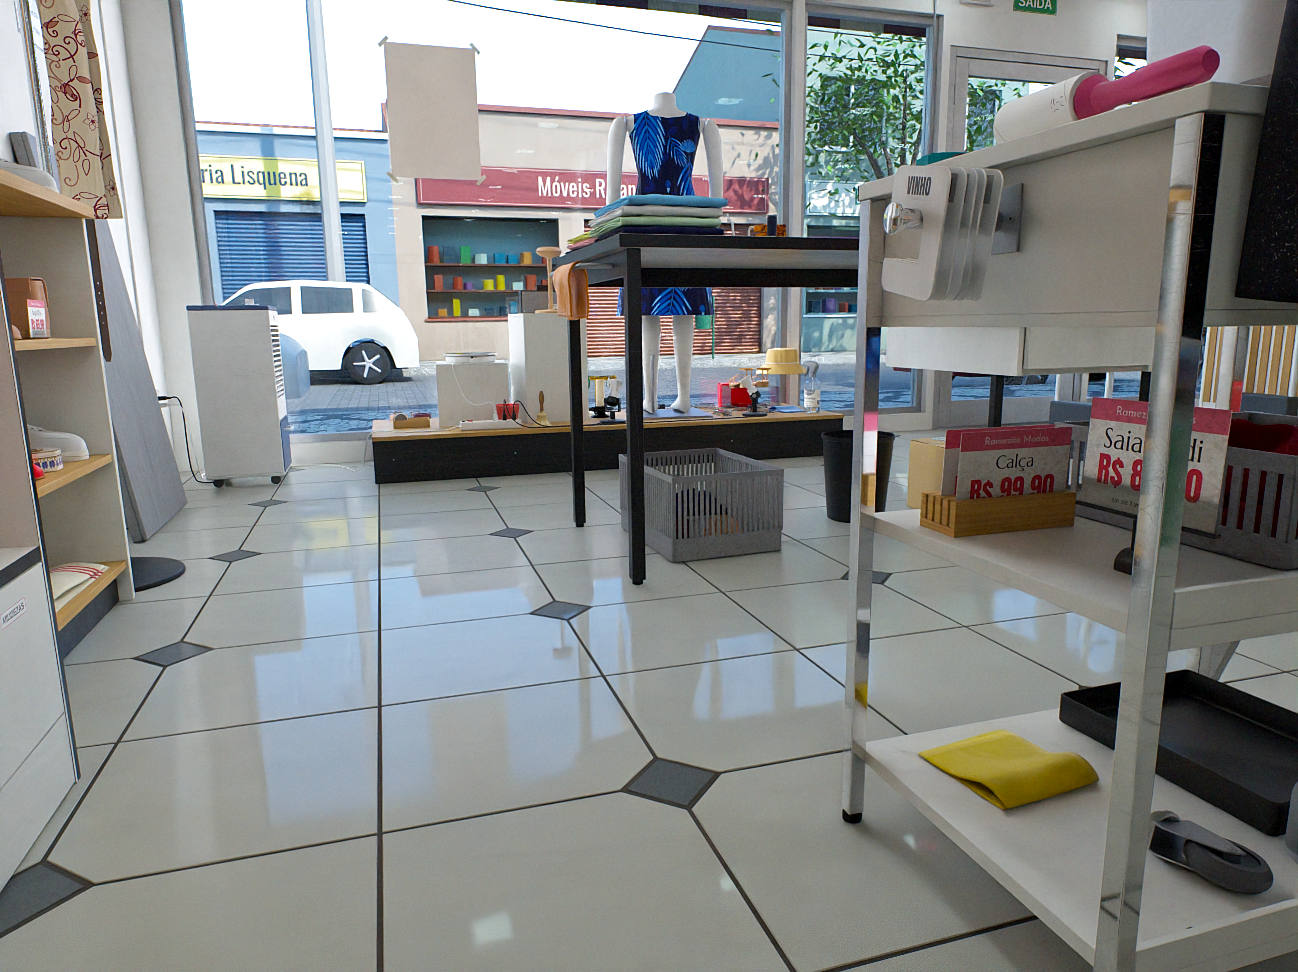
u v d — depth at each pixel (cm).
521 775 125.6
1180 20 94.0
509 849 107.9
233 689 156.9
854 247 215.0
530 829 112.1
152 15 364.6
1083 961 87.9
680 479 231.6
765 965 87.9
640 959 88.9
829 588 212.0
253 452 355.0
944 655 168.6
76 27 202.6
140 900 99.1
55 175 255.3
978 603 199.3
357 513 304.3
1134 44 519.3
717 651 172.2
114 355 273.7
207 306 340.4
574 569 231.2
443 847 108.4
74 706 150.6
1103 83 70.1
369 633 184.6
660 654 171.0
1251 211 59.6
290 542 264.2
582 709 146.9
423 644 177.9
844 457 275.3
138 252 360.3
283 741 136.8
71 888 101.4
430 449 364.3
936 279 77.8
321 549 255.3
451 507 312.4
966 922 93.8
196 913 96.8
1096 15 502.7
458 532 274.4
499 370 391.7
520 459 376.7
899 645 174.1
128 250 345.8
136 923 95.3
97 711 148.5
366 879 102.3
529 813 115.8
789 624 186.9
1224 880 81.5
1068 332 239.7
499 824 113.3
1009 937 91.4
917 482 296.9
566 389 401.9
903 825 112.0
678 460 280.4
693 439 399.7
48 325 183.4
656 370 419.4
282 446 359.4
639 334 204.7
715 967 87.7
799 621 188.7
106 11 339.5
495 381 392.2
